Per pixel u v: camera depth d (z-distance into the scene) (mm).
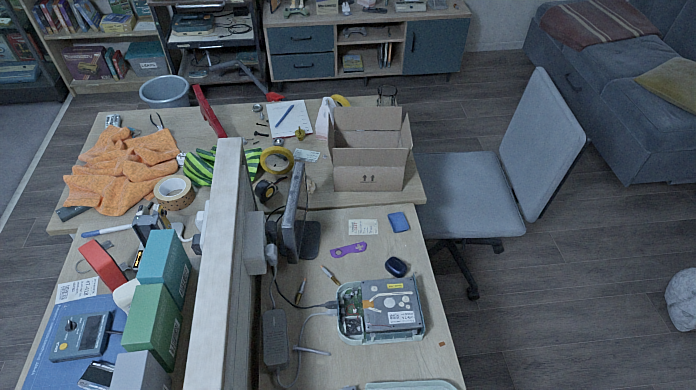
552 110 1505
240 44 2700
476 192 1786
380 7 2800
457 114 2902
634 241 2205
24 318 1905
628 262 2119
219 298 793
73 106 2932
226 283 814
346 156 1283
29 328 1874
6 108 2911
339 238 1271
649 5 2958
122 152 1436
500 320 1911
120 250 1202
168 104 2569
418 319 1045
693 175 2377
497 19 3287
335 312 1080
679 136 2151
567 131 1422
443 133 2768
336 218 1322
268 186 1343
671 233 2241
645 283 2042
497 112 2919
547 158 1518
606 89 2463
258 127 1629
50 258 2114
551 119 1504
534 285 2030
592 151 2661
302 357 1035
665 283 2042
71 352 985
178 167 1481
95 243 996
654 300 1982
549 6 3028
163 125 1633
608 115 2472
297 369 1016
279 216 1326
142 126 1628
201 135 1595
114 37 3024
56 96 2898
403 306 1068
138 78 3003
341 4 2816
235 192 969
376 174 1353
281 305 1125
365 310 1060
